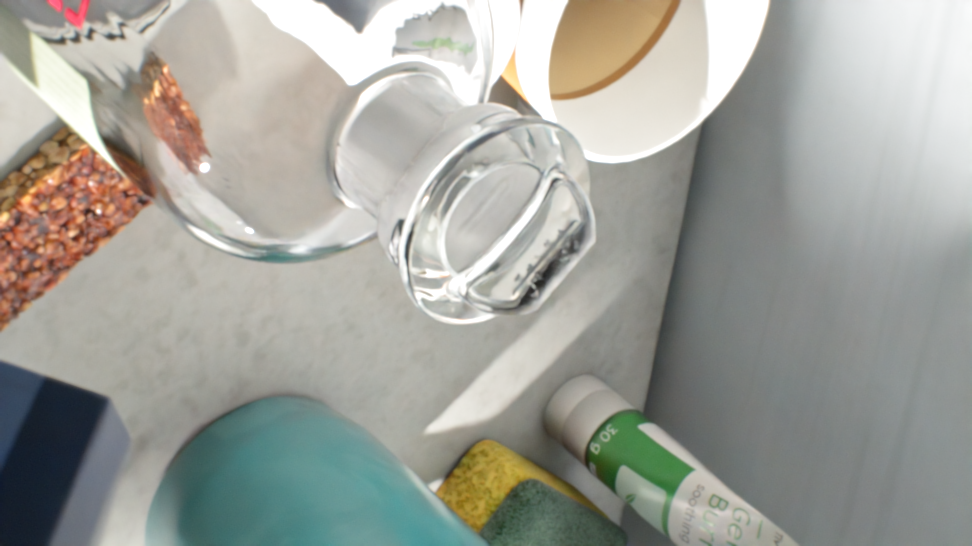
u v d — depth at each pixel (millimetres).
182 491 702
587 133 630
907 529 761
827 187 754
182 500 700
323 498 681
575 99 644
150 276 672
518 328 780
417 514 679
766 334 794
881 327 749
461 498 788
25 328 653
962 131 702
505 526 775
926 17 703
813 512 795
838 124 744
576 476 839
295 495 683
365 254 719
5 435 133
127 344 679
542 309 782
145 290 673
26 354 658
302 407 718
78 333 666
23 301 633
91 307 664
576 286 787
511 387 793
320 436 703
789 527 807
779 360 792
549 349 795
